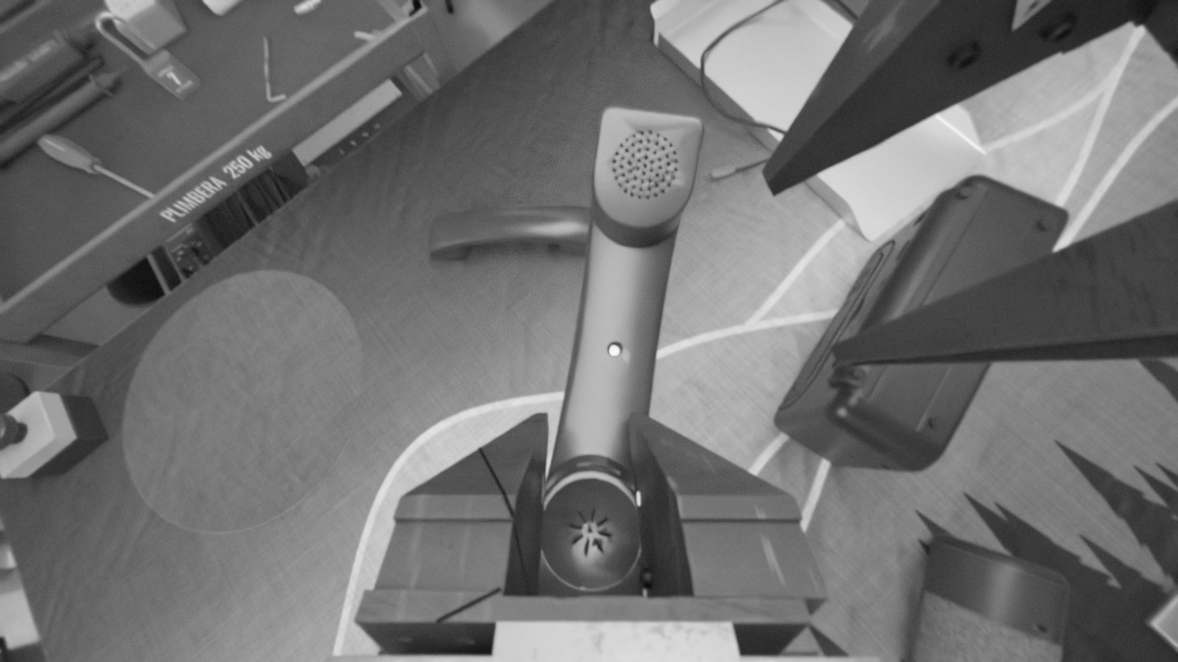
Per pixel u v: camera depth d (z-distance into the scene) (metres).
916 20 0.095
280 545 0.468
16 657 1.253
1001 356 0.109
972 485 0.402
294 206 0.581
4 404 1.487
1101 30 0.107
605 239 0.202
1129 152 0.461
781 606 0.075
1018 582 0.313
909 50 0.101
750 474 0.106
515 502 0.092
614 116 0.174
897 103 0.118
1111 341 0.098
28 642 1.260
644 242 0.195
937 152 0.487
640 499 0.150
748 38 0.557
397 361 0.506
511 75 0.591
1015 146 0.479
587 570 0.156
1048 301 0.079
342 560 0.456
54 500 0.515
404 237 0.547
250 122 0.587
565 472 0.171
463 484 0.100
